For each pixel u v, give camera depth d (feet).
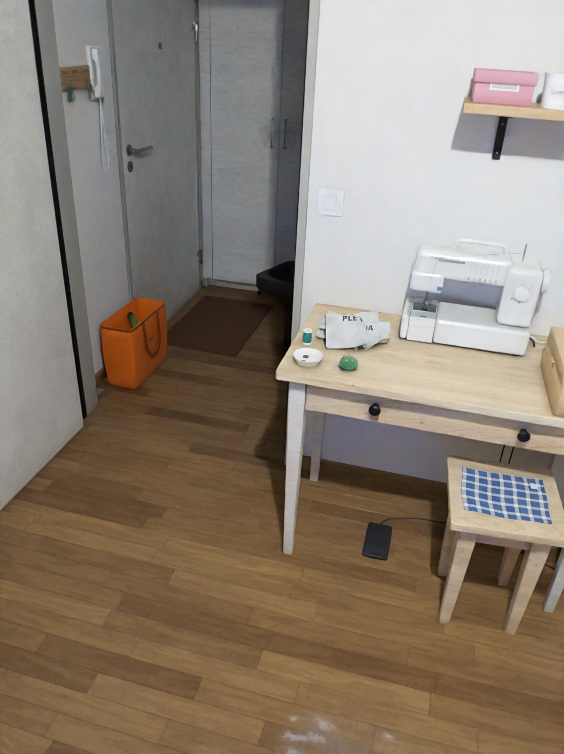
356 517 7.631
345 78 6.046
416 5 5.594
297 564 6.918
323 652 5.941
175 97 11.075
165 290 12.096
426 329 6.333
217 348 11.405
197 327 12.174
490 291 6.663
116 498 7.745
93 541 7.085
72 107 8.223
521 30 5.471
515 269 5.914
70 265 8.198
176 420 9.327
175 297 12.634
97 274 9.596
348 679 5.699
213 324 12.326
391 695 5.573
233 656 5.862
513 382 5.766
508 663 5.904
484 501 5.722
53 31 7.016
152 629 6.085
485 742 5.216
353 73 6.005
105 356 9.833
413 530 7.469
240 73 11.692
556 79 5.103
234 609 6.343
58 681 5.547
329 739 5.196
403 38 5.749
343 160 6.423
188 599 6.428
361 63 5.945
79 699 5.407
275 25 11.139
